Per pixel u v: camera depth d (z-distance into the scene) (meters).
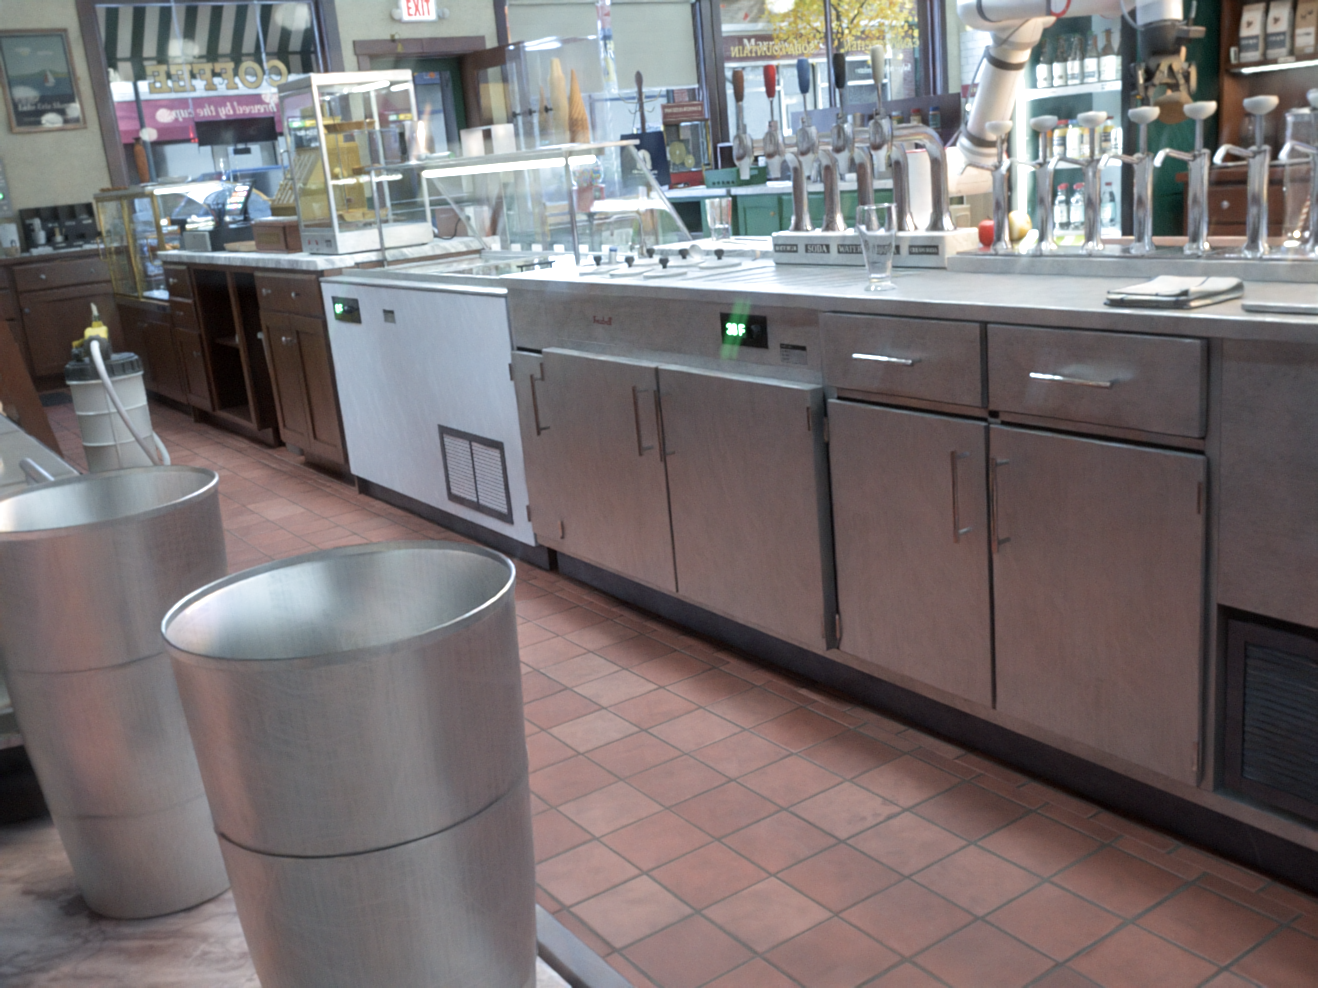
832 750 2.602
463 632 0.344
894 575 2.514
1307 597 1.830
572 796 2.516
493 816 0.364
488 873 0.365
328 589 0.419
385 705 0.333
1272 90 5.596
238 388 6.593
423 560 0.418
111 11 9.843
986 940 1.954
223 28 10.459
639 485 3.180
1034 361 2.111
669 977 1.941
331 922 0.349
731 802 2.436
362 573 0.421
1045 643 2.231
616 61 11.480
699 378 2.866
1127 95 5.435
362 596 0.422
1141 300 1.955
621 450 3.214
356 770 0.336
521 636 3.390
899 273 2.763
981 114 3.030
